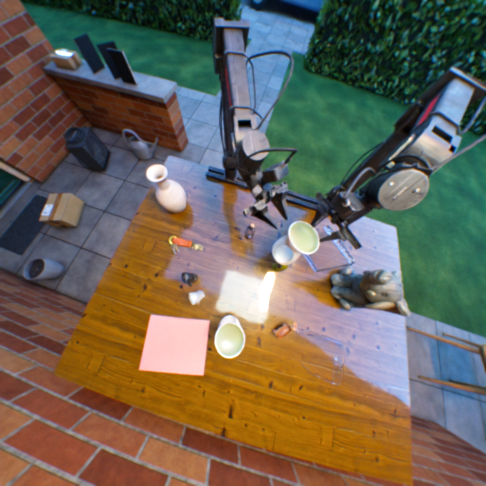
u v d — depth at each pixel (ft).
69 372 1.407
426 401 3.758
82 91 4.420
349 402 1.531
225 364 1.555
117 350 1.505
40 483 0.866
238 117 1.054
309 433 1.423
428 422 3.510
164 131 4.991
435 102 0.825
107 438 1.243
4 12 3.095
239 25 0.937
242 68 1.006
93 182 4.955
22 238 4.168
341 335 1.737
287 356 1.626
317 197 1.188
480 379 4.033
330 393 1.545
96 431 1.262
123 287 1.699
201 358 1.526
